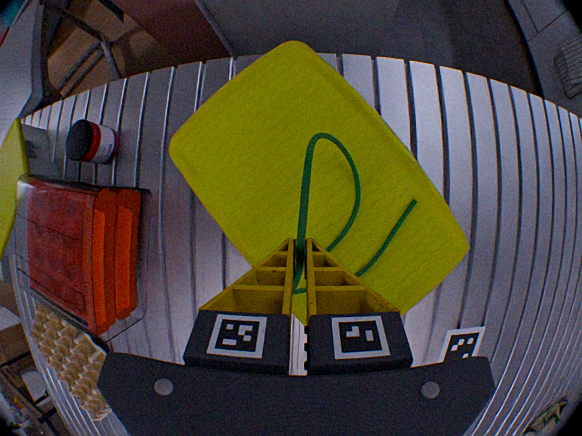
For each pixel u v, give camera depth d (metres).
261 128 0.268
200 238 0.387
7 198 0.332
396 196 0.256
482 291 0.342
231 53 0.908
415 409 0.053
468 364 0.062
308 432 0.052
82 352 0.420
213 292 0.389
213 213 0.274
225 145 0.273
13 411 0.572
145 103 0.398
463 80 0.340
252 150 0.270
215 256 0.386
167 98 0.384
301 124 0.263
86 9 1.307
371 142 0.256
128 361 0.068
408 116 0.345
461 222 0.343
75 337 0.398
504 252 0.334
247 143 0.270
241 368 0.079
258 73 0.265
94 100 0.403
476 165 0.337
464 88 0.331
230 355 0.079
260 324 0.092
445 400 0.053
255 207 0.272
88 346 0.412
